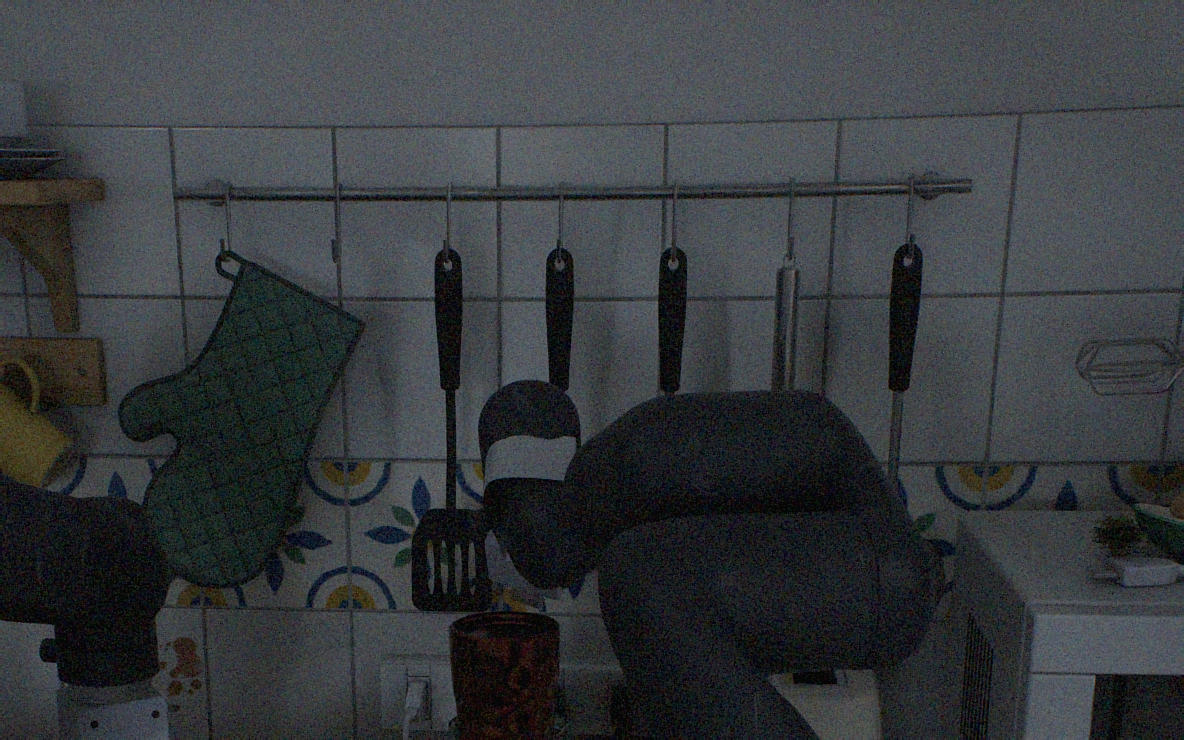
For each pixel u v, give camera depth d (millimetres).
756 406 968
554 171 1576
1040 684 1243
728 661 834
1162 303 1557
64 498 1129
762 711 834
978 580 1451
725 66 1546
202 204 1618
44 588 1112
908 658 1674
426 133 1579
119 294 1651
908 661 1675
